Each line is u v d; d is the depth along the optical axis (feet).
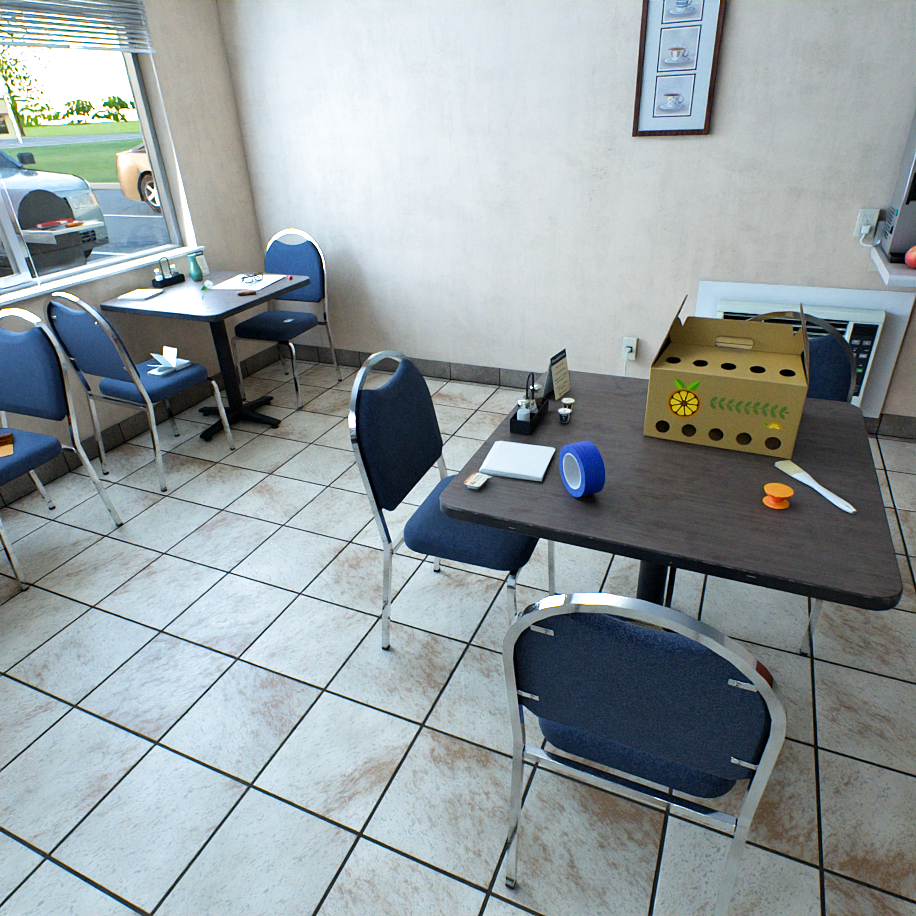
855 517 4.308
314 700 6.213
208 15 11.504
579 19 9.473
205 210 12.162
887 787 5.199
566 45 9.694
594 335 11.616
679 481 4.802
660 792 3.854
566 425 5.704
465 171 11.197
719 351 5.244
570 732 4.039
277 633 7.028
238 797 5.362
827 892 4.540
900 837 4.850
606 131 10.010
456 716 5.976
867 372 9.783
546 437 5.518
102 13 9.613
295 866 4.851
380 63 10.937
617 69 9.568
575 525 4.364
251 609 7.387
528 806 5.185
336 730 5.898
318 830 5.086
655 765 3.834
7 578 8.084
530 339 12.166
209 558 8.271
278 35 11.437
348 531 8.669
